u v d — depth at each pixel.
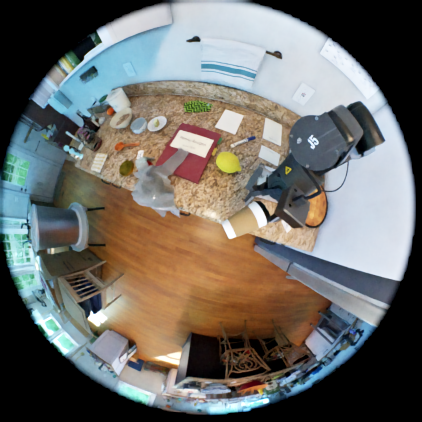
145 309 1.237
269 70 0.248
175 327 1.207
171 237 1.343
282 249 0.752
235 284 1.284
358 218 0.221
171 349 1.132
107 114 0.522
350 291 0.155
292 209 0.127
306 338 1.060
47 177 1.093
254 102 0.447
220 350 0.860
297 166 0.139
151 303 1.251
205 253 1.325
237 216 0.266
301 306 1.209
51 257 0.556
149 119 0.502
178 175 0.466
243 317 1.226
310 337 0.964
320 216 0.399
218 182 0.466
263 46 0.142
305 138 0.085
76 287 0.601
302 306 1.207
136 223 1.359
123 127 0.481
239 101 0.476
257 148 0.480
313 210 0.400
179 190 0.463
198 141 0.455
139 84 0.433
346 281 0.197
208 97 0.507
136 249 1.328
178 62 0.303
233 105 0.507
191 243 1.337
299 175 0.141
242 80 0.315
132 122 0.461
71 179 1.438
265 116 0.501
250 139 0.472
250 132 0.489
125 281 1.280
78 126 0.975
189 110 0.498
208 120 0.496
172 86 0.459
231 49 0.177
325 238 0.382
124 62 0.242
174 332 1.193
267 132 0.484
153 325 1.203
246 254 1.321
